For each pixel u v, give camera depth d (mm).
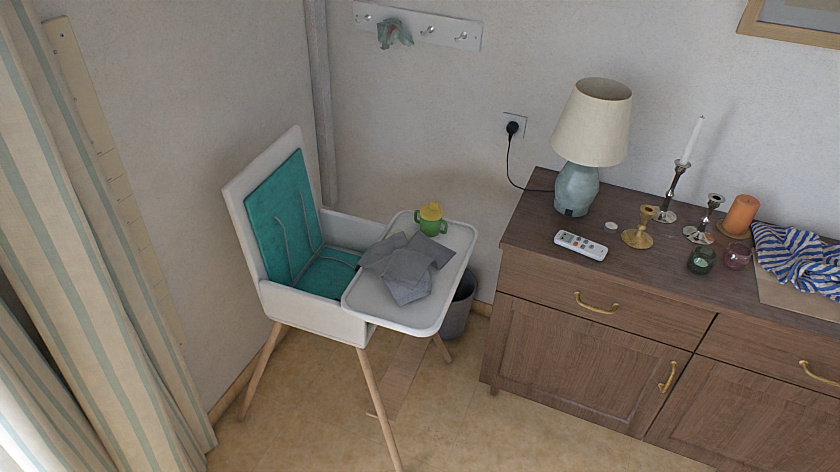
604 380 1737
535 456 1920
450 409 2051
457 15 1680
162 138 1363
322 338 2286
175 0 1281
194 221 1564
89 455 1216
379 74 1913
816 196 1584
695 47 1477
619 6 1490
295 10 1733
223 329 1860
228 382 1988
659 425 1759
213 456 1869
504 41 1671
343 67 1954
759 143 1559
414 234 1650
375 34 1828
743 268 1508
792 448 1597
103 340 1076
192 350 1729
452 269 1563
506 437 1972
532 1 1571
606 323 1590
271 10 1622
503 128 1837
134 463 1351
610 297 1527
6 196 834
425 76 1848
